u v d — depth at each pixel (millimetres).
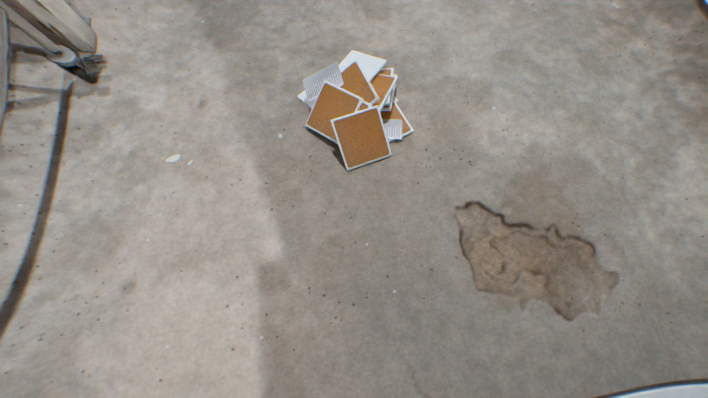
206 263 659
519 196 726
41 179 715
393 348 613
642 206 725
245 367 596
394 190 724
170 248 668
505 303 645
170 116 780
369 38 877
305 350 608
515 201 721
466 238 693
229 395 579
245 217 695
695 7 935
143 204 700
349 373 597
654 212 721
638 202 728
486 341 621
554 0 956
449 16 915
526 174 745
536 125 792
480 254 682
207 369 593
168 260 660
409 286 652
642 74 862
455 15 917
